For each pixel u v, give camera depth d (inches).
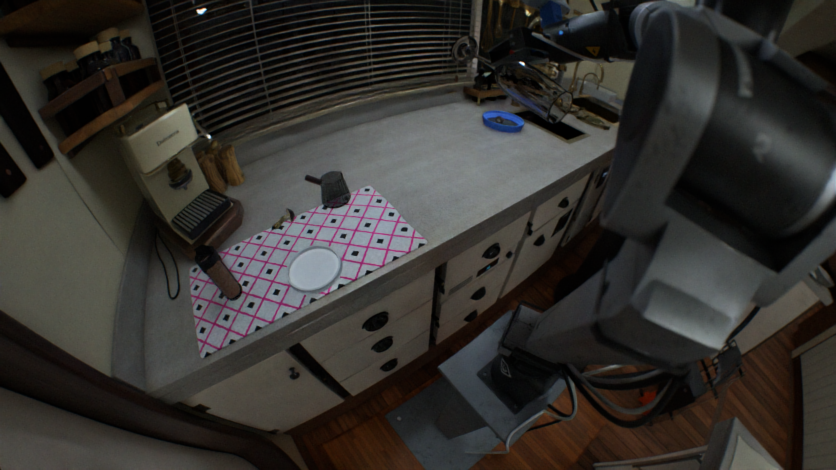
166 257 20.55
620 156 3.12
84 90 7.52
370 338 26.08
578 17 8.20
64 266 7.50
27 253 4.53
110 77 8.76
